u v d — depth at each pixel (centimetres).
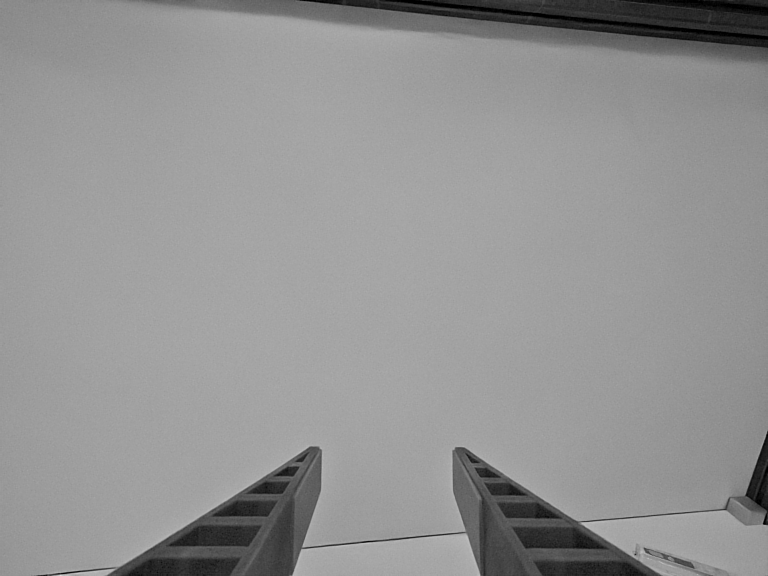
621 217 37.7
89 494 38.0
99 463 37.2
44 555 39.1
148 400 36.1
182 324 34.6
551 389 42.2
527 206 36.0
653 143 36.0
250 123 30.9
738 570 42.6
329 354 37.4
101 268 32.3
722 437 47.8
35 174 29.8
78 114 29.1
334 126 31.8
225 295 34.4
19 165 29.5
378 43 30.6
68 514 38.2
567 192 36.2
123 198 31.1
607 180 36.4
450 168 34.1
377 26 30.2
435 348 38.8
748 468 49.9
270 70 30.0
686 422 46.3
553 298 39.1
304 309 35.8
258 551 6.5
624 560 6.3
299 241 34.0
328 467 41.0
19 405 34.6
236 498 8.5
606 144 35.4
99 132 29.6
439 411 41.0
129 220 31.6
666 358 43.2
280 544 7.8
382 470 42.1
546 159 35.0
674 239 39.2
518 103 33.3
